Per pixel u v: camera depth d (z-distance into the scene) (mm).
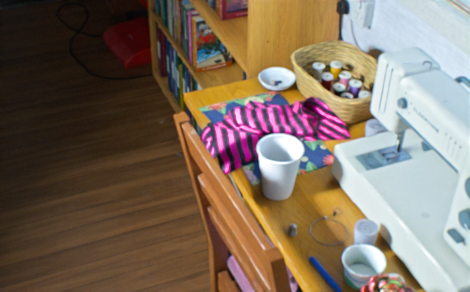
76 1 3630
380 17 1725
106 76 3061
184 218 2362
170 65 2728
